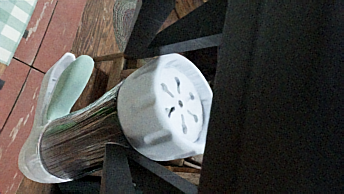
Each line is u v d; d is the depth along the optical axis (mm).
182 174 1010
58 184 1246
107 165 87
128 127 107
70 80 214
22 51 768
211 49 3605
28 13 491
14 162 726
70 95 224
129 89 108
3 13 451
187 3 3321
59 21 912
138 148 111
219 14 82
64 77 218
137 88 104
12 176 722
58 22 907
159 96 98
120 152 105
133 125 105
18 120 740
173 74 127
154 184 89
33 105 786
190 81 141
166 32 99
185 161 1148
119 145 116
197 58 3634
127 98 107
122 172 84
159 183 87
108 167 86
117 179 77
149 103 98
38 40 822
